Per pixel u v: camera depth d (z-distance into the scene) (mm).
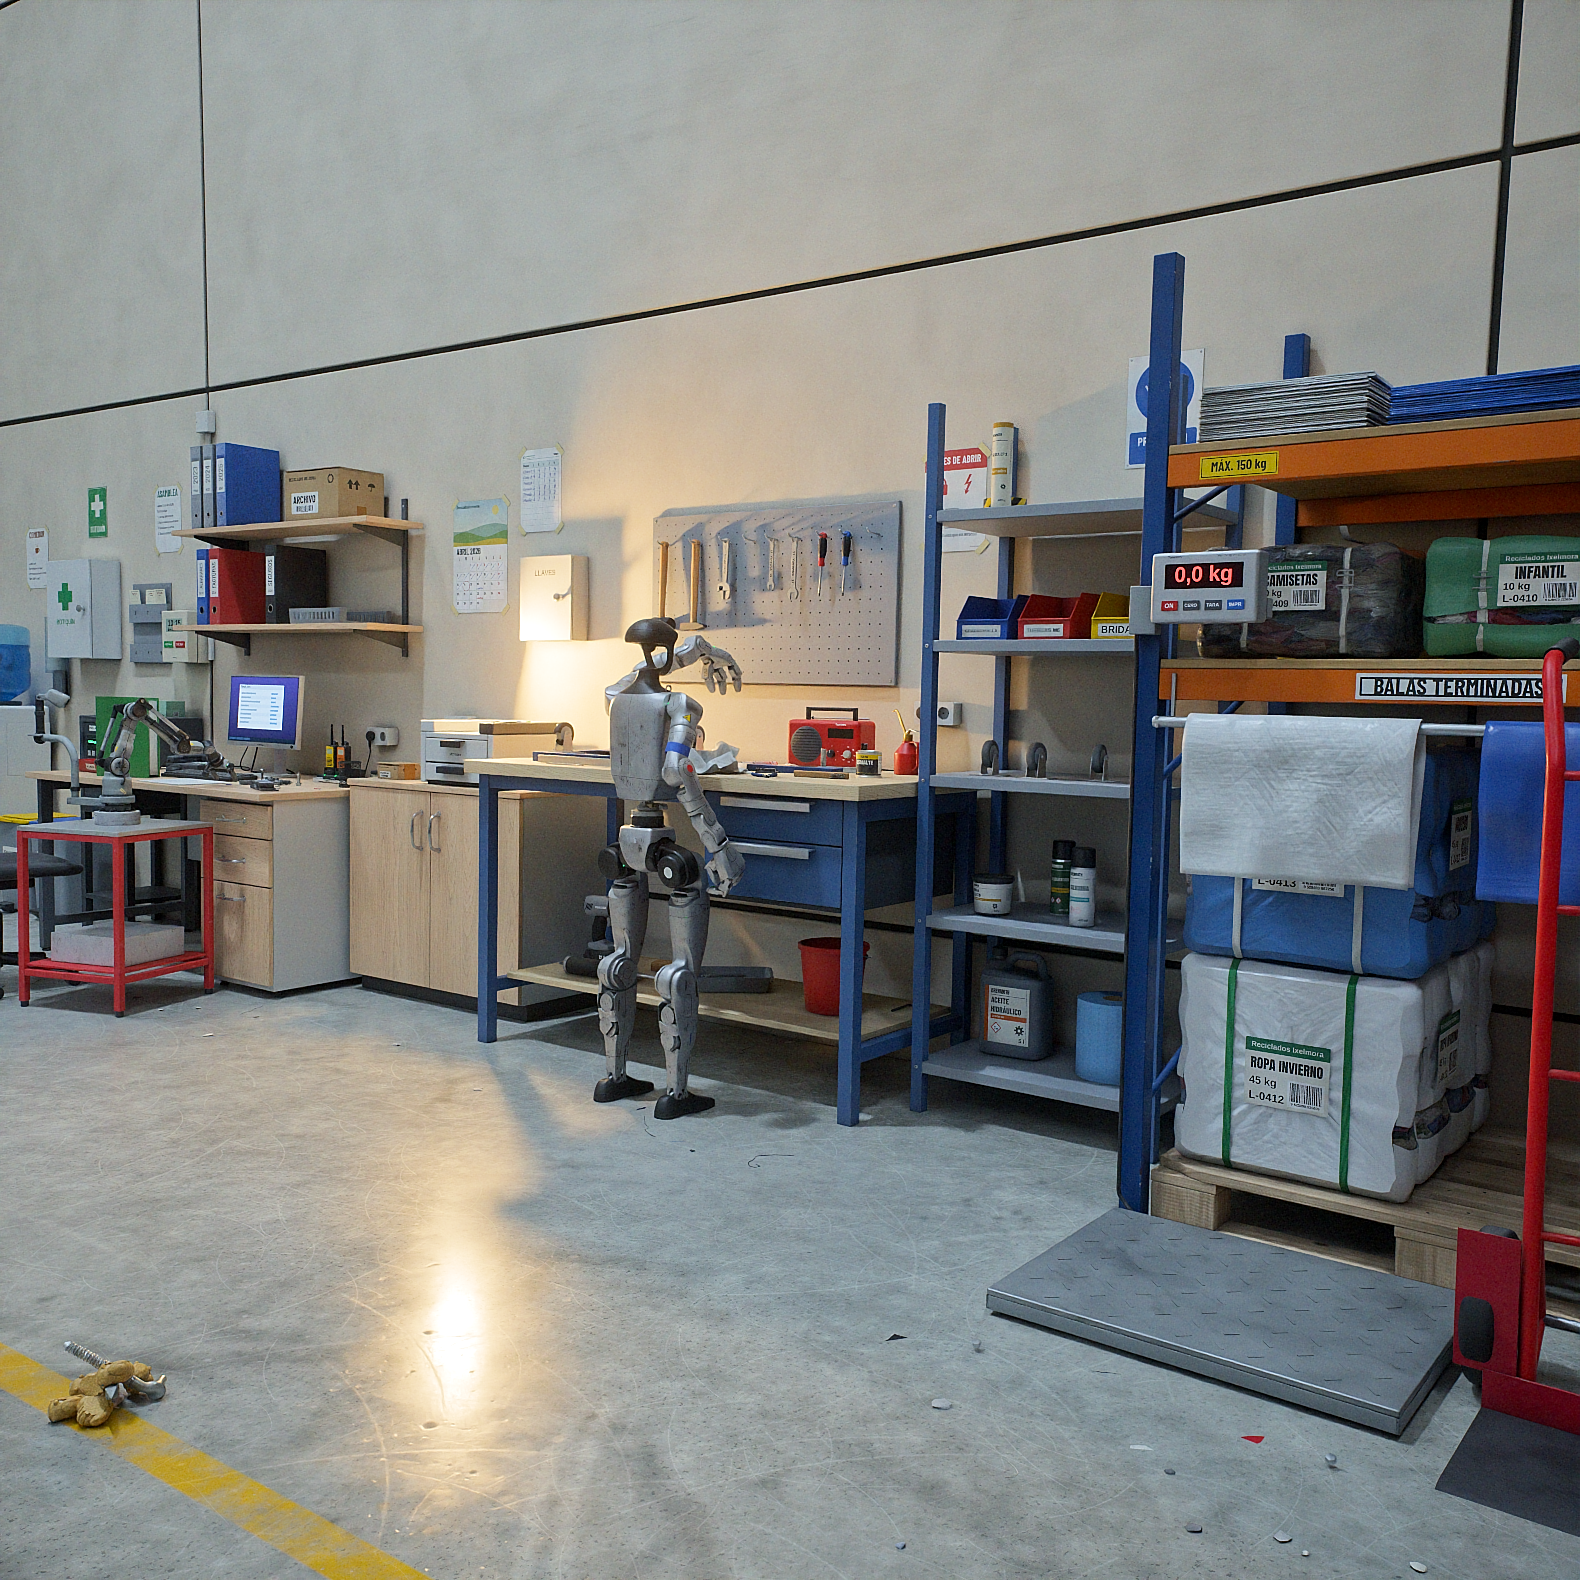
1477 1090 3418
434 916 5189
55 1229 3078
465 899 5088
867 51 4491
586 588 5275
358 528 5673
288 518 5870
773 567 4731
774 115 4706
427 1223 3133
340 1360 2502
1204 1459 2237
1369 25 3644
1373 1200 2976
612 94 5105
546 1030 4888
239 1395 2379
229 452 6096
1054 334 4167
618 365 5148
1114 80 4033
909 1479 2159
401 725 5928
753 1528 2027
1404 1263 2893
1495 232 3500
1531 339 3461
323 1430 2272
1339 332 3712
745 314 4810
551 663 5411
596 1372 2471
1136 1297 2699
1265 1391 2424
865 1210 3256
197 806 6572
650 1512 2061
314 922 5394
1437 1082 3028
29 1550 1964
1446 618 2836
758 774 4053
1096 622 3711
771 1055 4610
